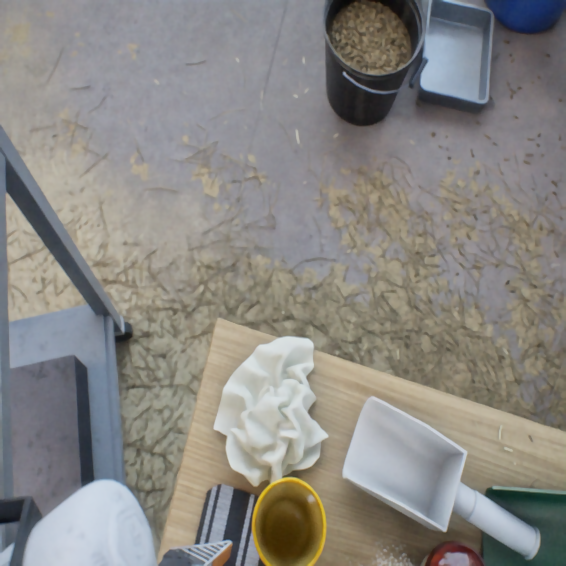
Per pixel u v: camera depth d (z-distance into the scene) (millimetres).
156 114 1863
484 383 1639
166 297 1694
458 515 738
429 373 1646
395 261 1739
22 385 1290
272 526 718
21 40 1932
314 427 730
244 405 752
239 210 1772
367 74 1604
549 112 1896
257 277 1717
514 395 1634
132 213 1766
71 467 1244
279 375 764
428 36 1968
